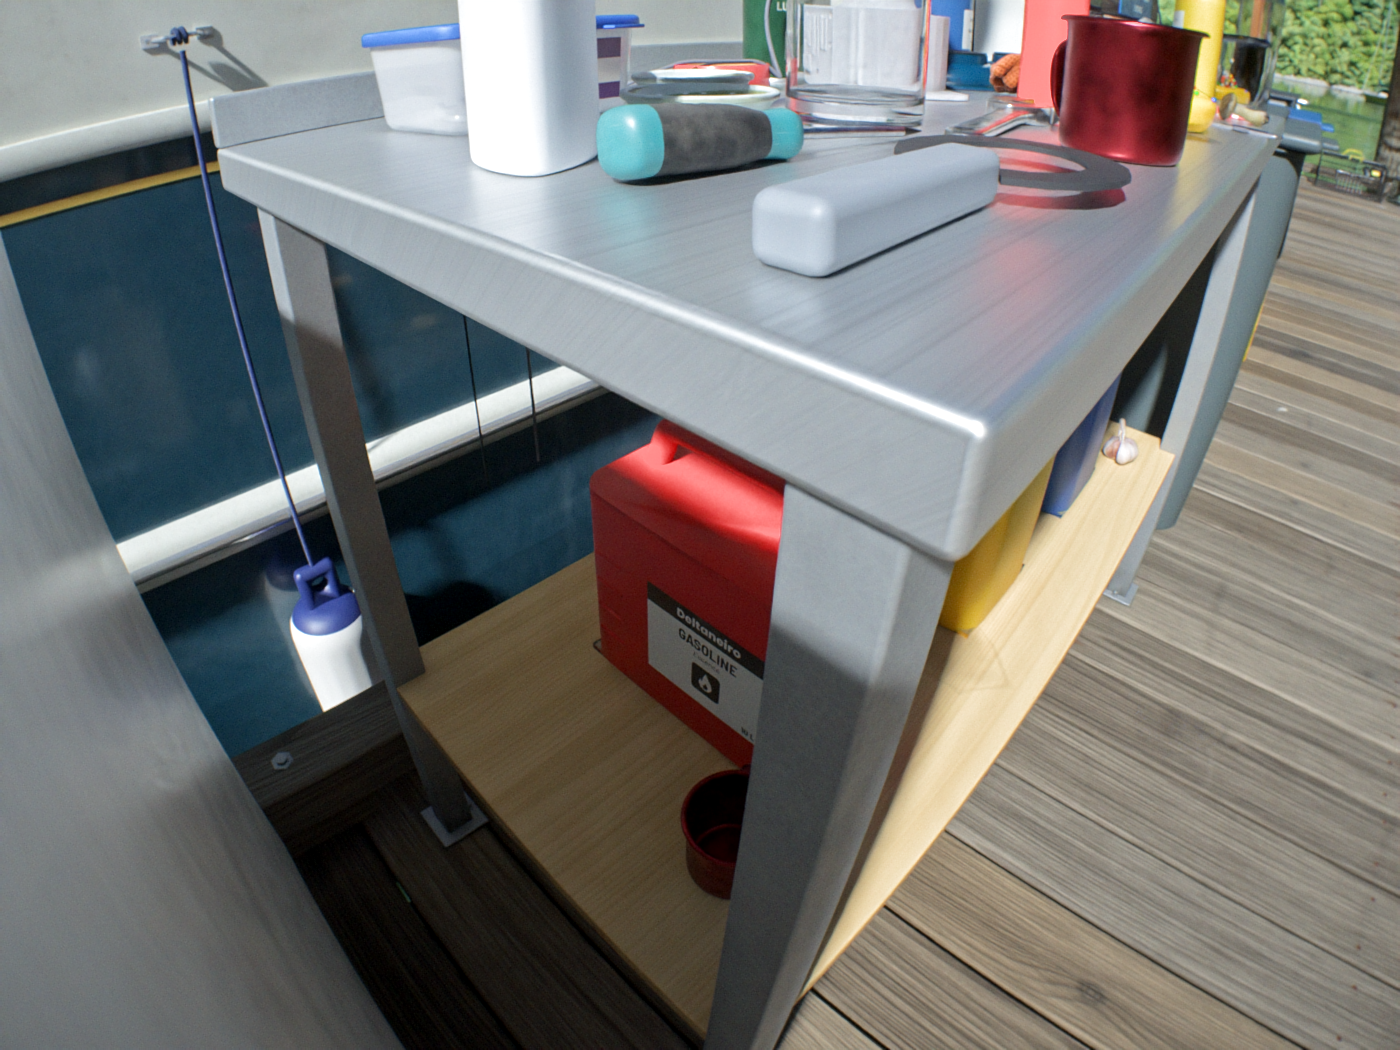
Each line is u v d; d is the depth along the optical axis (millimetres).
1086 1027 578
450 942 745
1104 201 276
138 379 874
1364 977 514
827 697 209
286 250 528
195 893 203
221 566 1032
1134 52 334
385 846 862
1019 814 850
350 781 852
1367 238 3516
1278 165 959
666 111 284
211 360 937
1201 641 1070
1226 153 432
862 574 184
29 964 74
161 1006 112
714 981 461
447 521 1309
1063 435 167
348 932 746
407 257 287
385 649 713
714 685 623
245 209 906
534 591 876
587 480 1522
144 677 358
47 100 695
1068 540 897
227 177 507
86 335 810
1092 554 867
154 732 301
